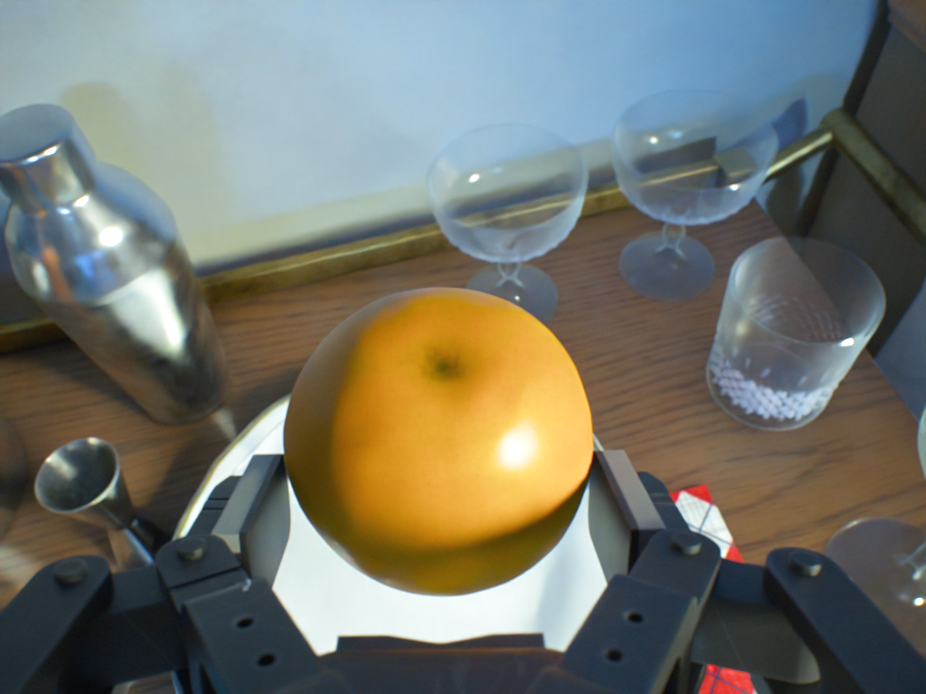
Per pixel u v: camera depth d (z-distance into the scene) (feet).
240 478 0.523
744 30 1.924
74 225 1.242
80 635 0.381
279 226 2.055
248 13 1.596
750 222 1.927
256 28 1.624
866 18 1.986
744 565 0.447
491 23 1.745
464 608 1.371
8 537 1.569
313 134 1.859
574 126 2.031
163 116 1.729
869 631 0.366
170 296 1.406
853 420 1.570
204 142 1.805
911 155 1.961
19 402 1.776
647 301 1.802
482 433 0.472
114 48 1.586
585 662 0.322
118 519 1.385
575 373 0.546
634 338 1.741
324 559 1.449
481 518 0.477
